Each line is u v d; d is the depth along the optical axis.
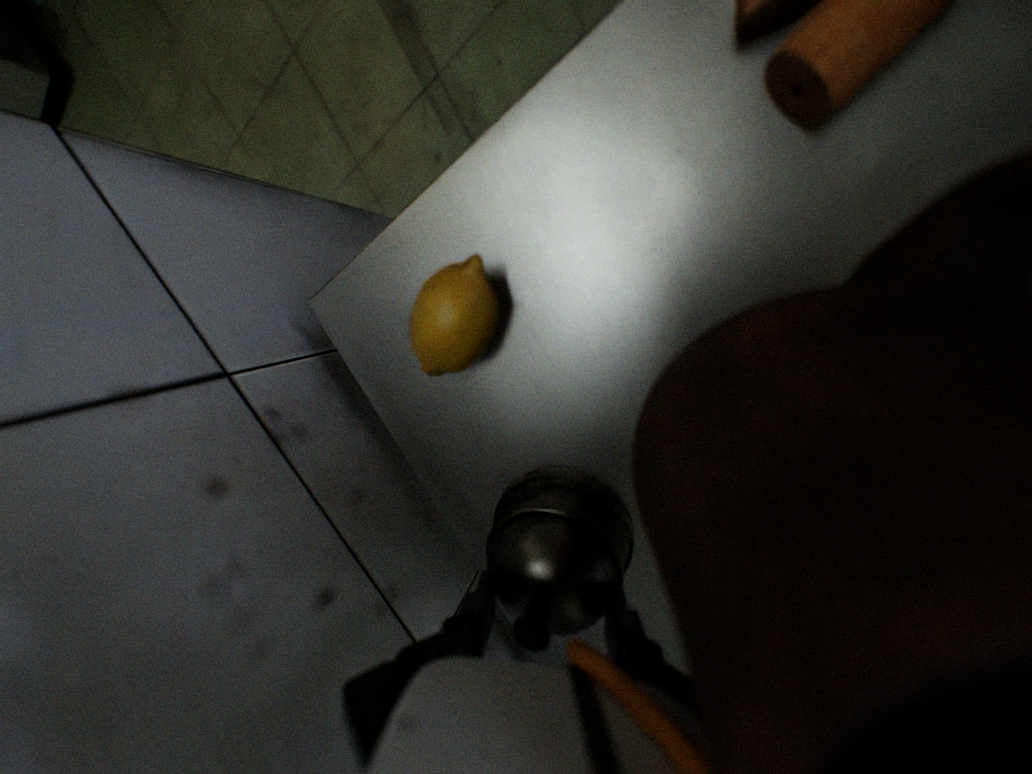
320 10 0.847
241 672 0.175
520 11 0.727
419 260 0.219
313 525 0.232
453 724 0.105
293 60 0.906
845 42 0.114
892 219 0.147
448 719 0.107
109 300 0.188
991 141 0.131
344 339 0.259
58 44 1.117
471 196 0.196
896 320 0.086
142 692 0.147
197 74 1.003
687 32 0.147
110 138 1.183
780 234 0.160
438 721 0.106
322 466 0.254
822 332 0.093
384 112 0.879
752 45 0.142
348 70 0.872
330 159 0.966
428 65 0.813
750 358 0.102
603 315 0.196
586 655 0.124
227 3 0.908
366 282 0.237
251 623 0.186
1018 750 0.083
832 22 0.114
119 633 0.148
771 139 0.150
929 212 0.094
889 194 0.145
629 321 0.193
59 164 0.193
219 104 1.016
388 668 0.145
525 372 0.223
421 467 0.279
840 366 0.077
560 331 0.207
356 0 0.814
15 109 1.113
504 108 0.795
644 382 0.202
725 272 0.171
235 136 1.033
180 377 0.202
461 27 0.768
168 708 0.151
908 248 0.097
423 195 0.205
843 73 0.118
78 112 1.187
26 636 0.130
